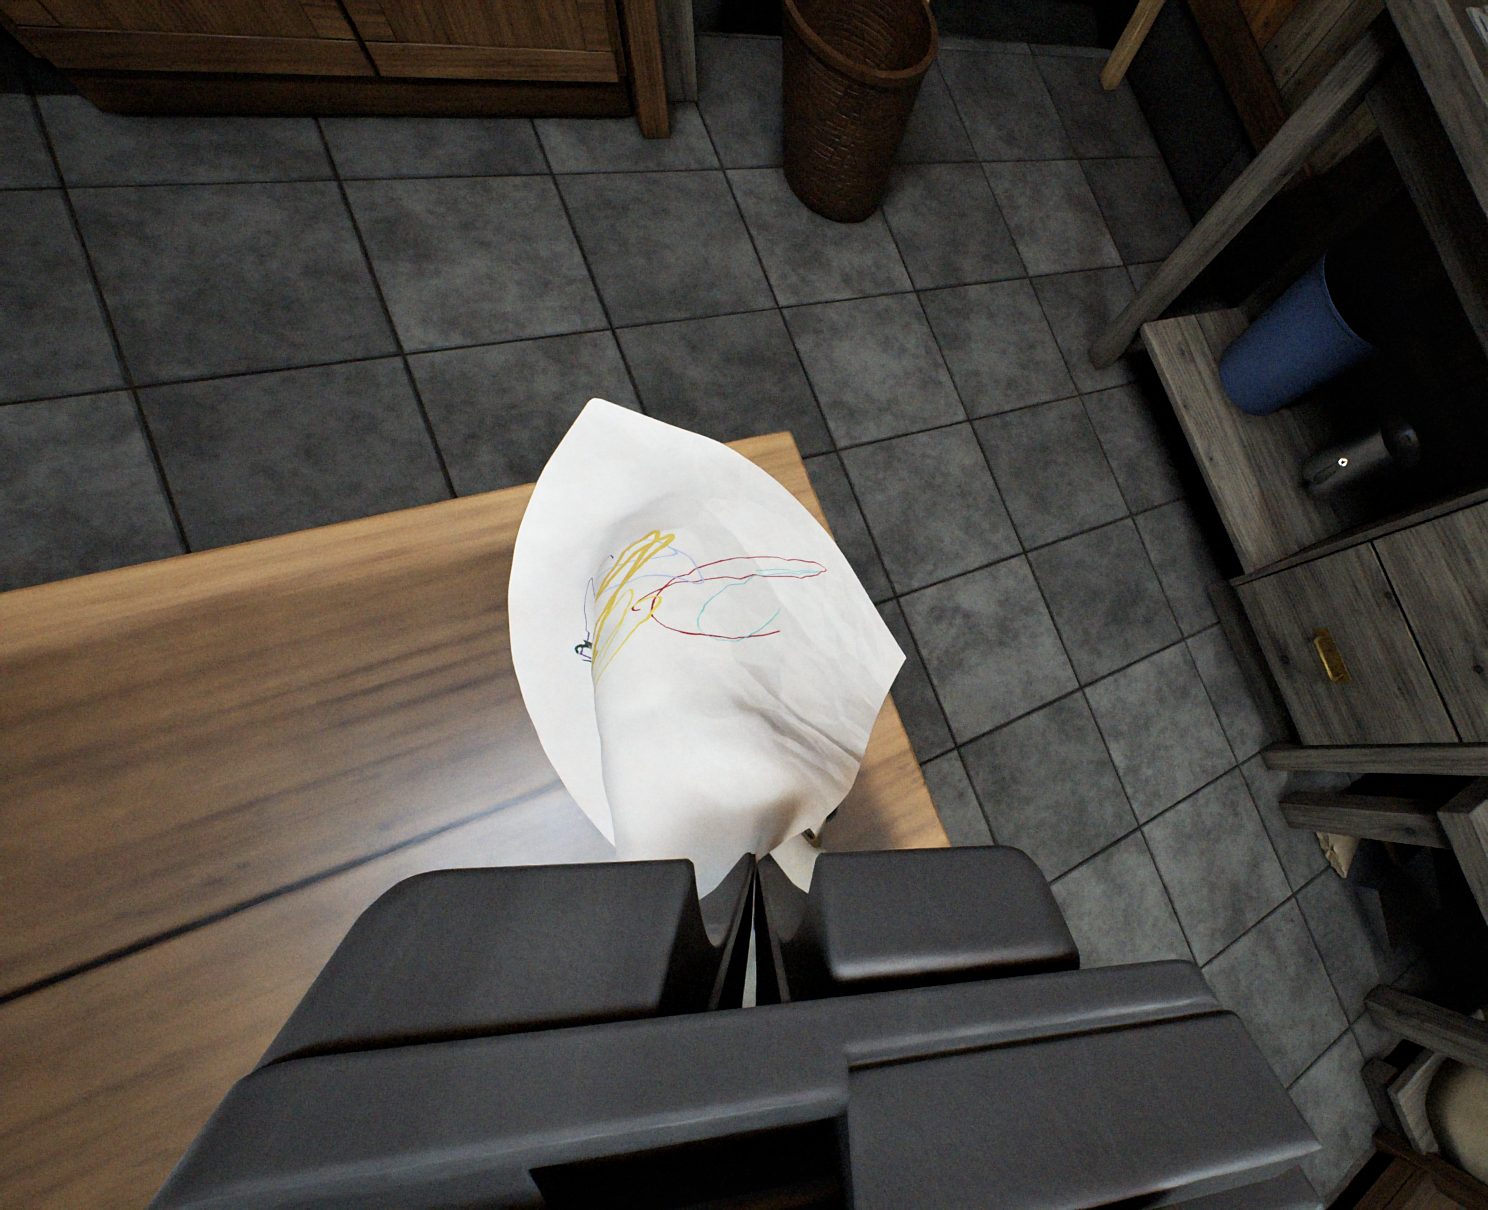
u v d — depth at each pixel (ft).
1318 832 4.339
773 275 3.721
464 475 2.939
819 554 0.894
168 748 0.643
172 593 0.669
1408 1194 3.632
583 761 0.769
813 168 3.594
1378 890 4.235
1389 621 3.236
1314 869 4.307
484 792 0.730
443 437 2.939
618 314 3.347
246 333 2.743
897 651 0.989
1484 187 2.288
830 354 3.753
